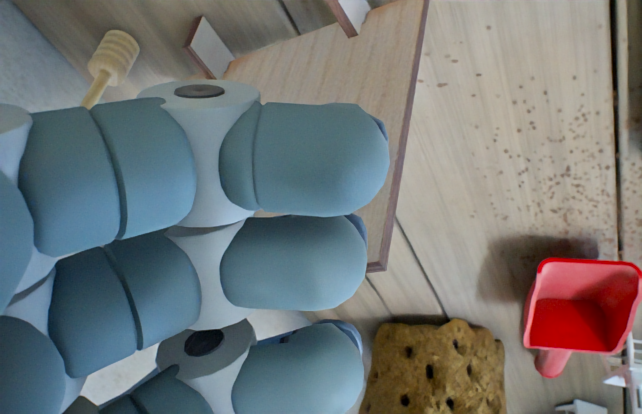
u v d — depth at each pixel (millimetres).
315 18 295
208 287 130
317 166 105
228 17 304
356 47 260
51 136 93
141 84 357
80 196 94
